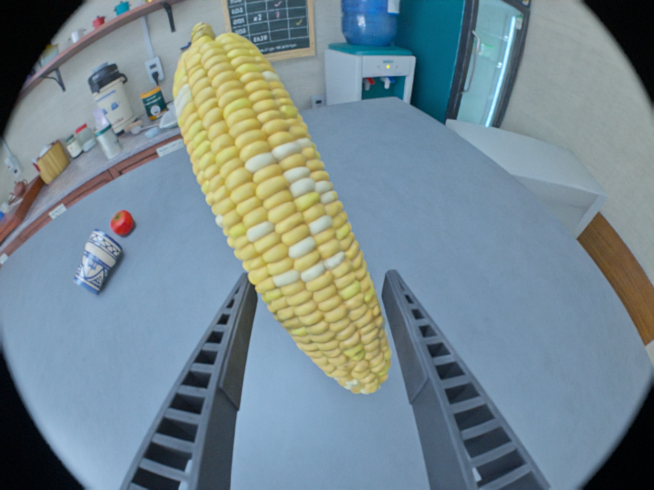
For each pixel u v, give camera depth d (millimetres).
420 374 63
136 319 302
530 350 260
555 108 851
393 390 253
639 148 446
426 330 78
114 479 133
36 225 514
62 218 479
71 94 560
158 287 339
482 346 275
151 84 809
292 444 215
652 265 492
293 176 74
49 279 336
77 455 131
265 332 301
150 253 383
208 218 432
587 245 881
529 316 293
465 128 787
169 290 337
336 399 249
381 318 95
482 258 363
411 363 70
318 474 192
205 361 66
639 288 559
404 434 218
